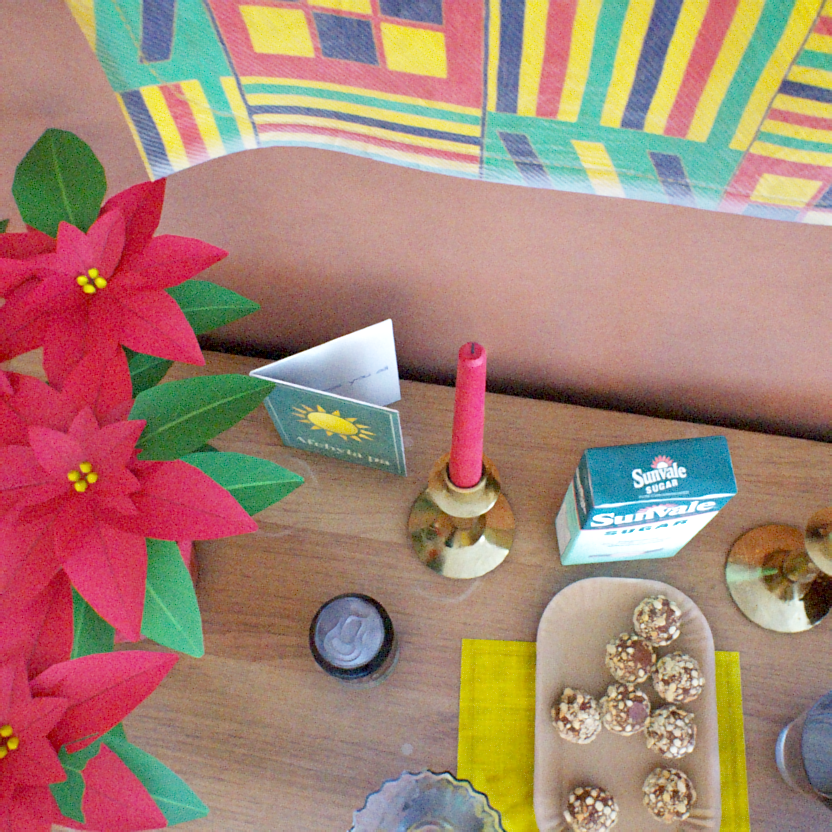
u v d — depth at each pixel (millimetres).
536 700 687
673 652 712
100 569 448
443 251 625
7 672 444
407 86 345
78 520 457
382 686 710
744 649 714
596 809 643
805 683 704
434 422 783
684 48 304
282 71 349
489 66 328
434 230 603
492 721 698
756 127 329
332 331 775
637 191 384
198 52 341
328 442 737
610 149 360
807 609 715
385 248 634
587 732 668
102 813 431
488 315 701
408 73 338
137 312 501
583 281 631
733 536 744
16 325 500
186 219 643
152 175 396
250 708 707
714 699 685
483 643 718
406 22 315
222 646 723
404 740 696
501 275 642
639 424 779
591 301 654
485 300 679
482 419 511
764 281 593
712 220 542
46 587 471
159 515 456
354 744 696
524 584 735
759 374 716
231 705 708
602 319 676
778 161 344
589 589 718
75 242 509
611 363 742
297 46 334
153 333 496
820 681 705
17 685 443
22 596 445
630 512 595
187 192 610
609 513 593
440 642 721
